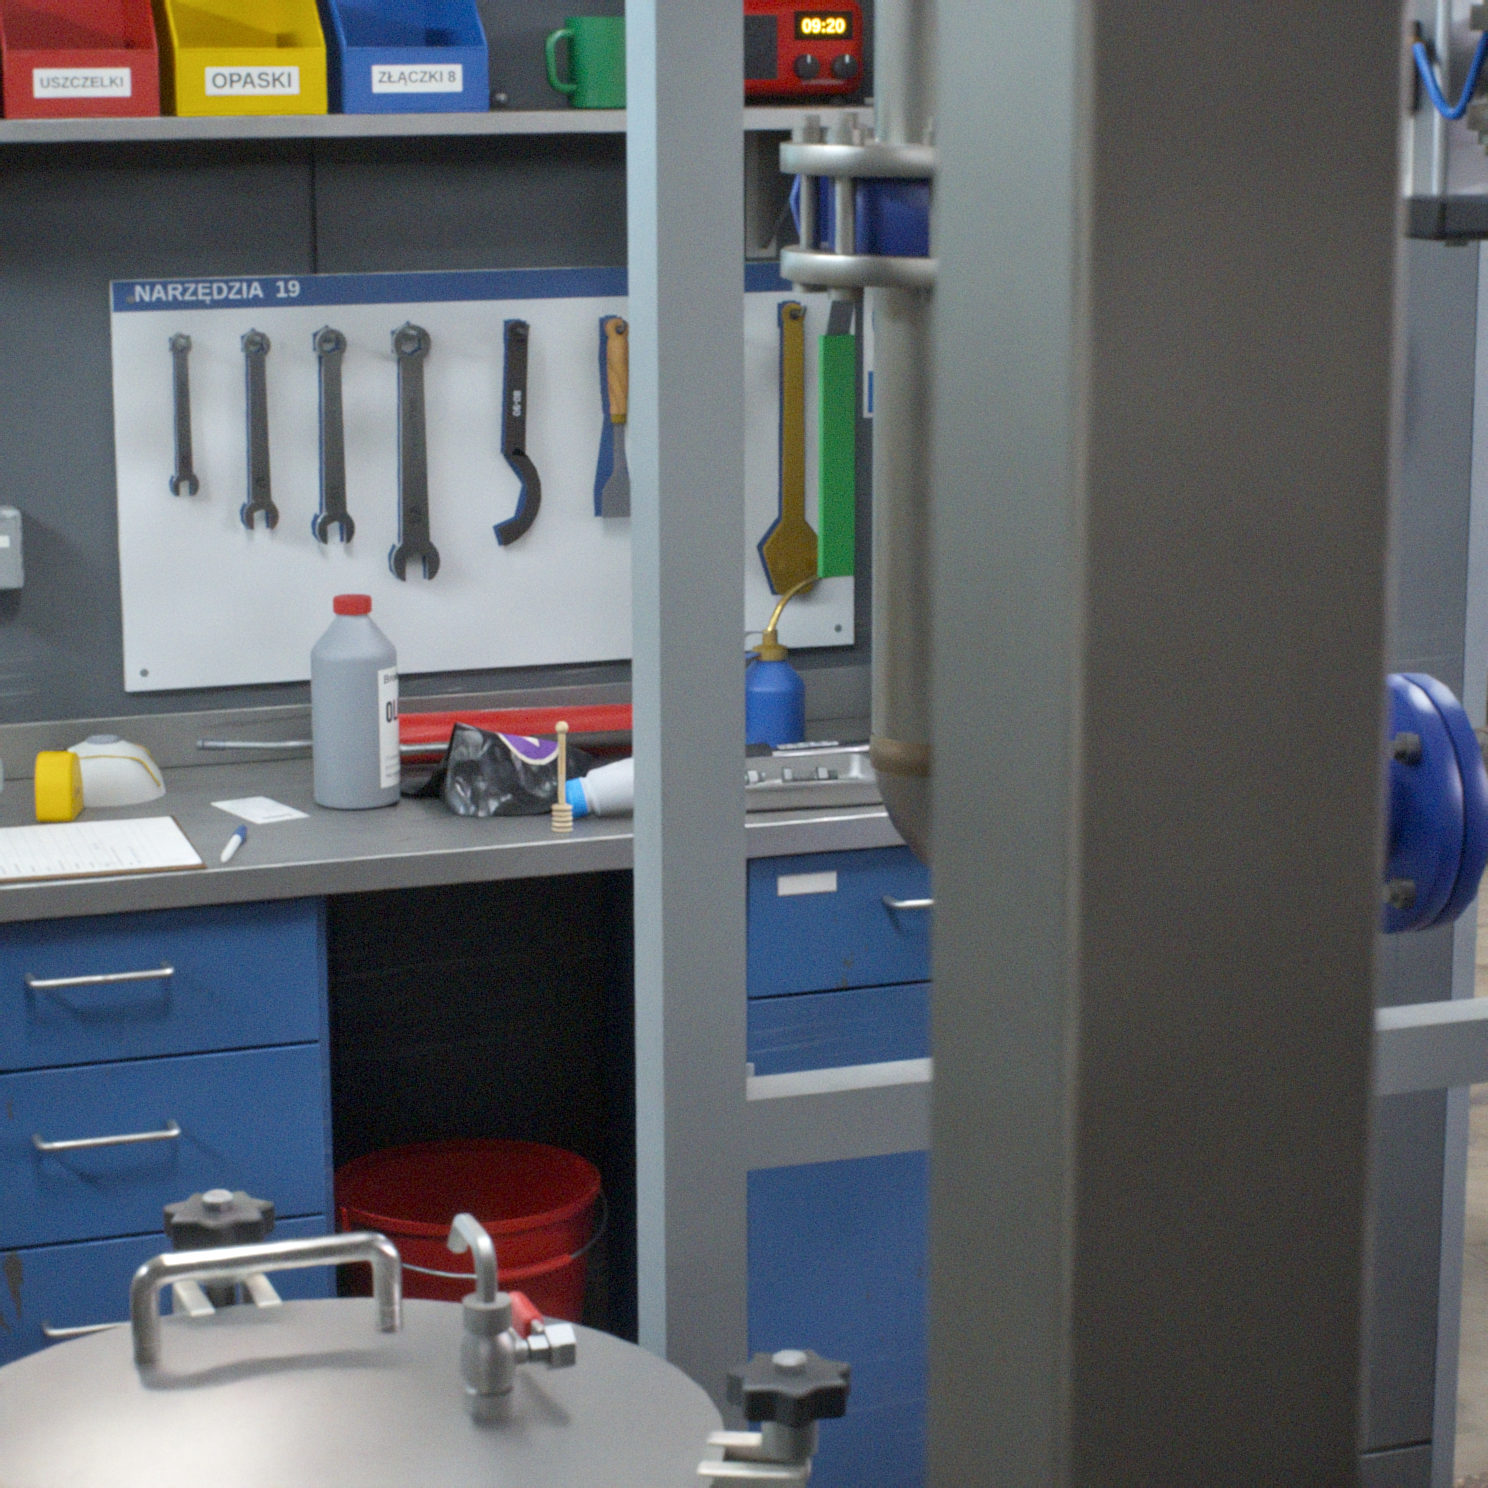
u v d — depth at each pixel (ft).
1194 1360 1.972
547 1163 12.733
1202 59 1.823
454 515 12.705
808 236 6.757
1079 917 1.895
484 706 12.848
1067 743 1.878
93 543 12.321
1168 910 1.911
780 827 11.625
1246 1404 1.989
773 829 11.618
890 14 6.605
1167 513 1.866
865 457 13.244
